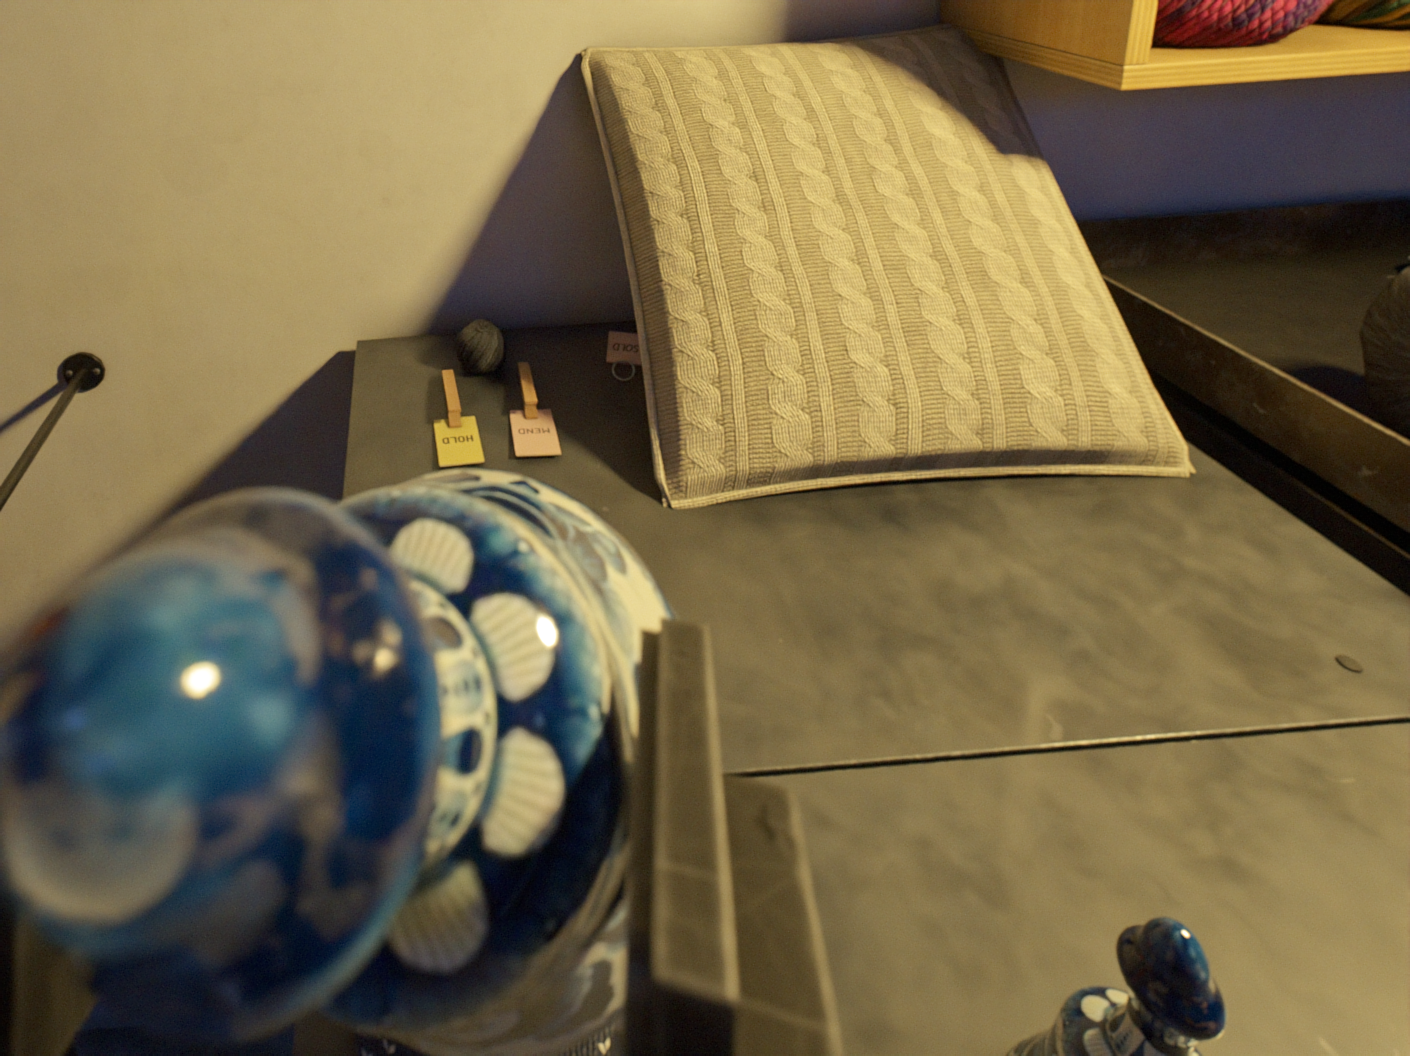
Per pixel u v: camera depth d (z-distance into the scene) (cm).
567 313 81.7
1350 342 66.7
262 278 79.7
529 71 75.6
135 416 83.0
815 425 55.5
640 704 7.5
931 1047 30.0
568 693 7.4
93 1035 103.5
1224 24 57.6
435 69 75.2
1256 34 57.5
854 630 46.6
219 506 5.0
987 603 47.7
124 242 78.4
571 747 7.1
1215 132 79.2
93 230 78.0
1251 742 39.5
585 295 81.3
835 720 41.7
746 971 5.8
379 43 74.5
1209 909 33.4
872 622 47.0
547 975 7.7
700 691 7.5
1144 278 78.6
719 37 75.4
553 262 80.3
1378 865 34.5
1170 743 39.7
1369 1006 30.3
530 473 60.6
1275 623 45.4
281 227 78.5
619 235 79.8
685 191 63.6
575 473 60.3
